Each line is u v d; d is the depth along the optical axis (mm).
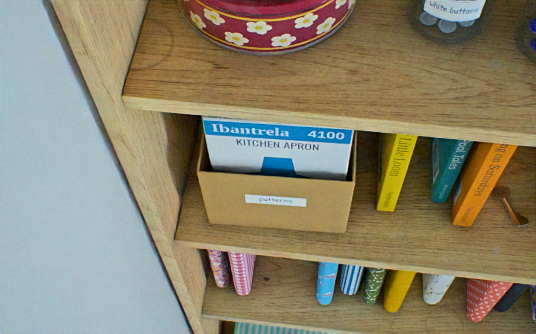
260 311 1072
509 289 975
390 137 731
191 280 960
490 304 968
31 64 445
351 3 579
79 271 575
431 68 561
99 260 626
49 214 499
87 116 558
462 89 550
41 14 452
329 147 666
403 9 596
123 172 674
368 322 1060
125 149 604
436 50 571
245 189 733
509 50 570
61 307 542
